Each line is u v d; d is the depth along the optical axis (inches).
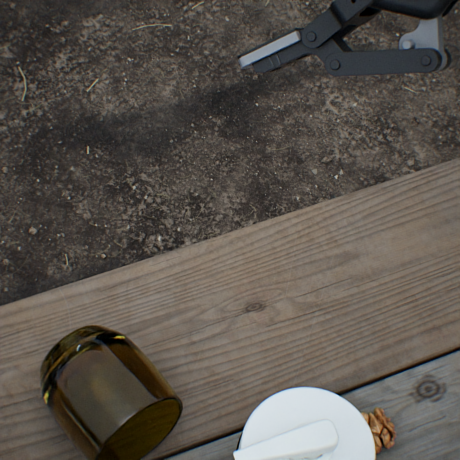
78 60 81.25
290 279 38.35
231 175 77.52
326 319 37.73
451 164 40.95
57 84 80.15
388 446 35.43
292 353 37.08
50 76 80.43
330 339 37.40
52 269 73.30
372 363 37.09
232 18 83.92
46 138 77.99
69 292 37.58
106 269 73.63
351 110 80.72
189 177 77.25
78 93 79.88
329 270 38.60
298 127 79.73
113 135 78.55
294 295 38.07
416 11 23.54
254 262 38.56
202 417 35.85
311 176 77.93
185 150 78.29
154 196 76.38
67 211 75.38
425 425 36.19
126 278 37.96
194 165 77.71
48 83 80.14
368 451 31.67
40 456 34.88
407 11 23.64
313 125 79.89
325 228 39.36
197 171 77.50
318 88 81.35
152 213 75.75
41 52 81.38
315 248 38.96
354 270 38.66
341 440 31.78
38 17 82.94
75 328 36.99
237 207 76.38
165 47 82.26
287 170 78.05
